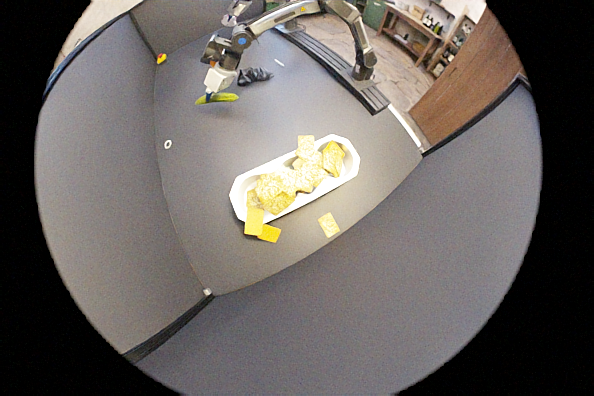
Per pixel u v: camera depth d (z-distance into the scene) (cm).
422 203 22.9
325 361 5.2
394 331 5.2
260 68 60.8
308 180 37.0
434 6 87.1
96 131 19.2
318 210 45.8
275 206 35.4
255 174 40.3
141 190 34.2
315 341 8.5
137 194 31.6
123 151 30.7
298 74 64.8
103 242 12.7
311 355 6.6
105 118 23.5
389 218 29.5
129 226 23.1
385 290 11.1
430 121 123.0
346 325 9.2
